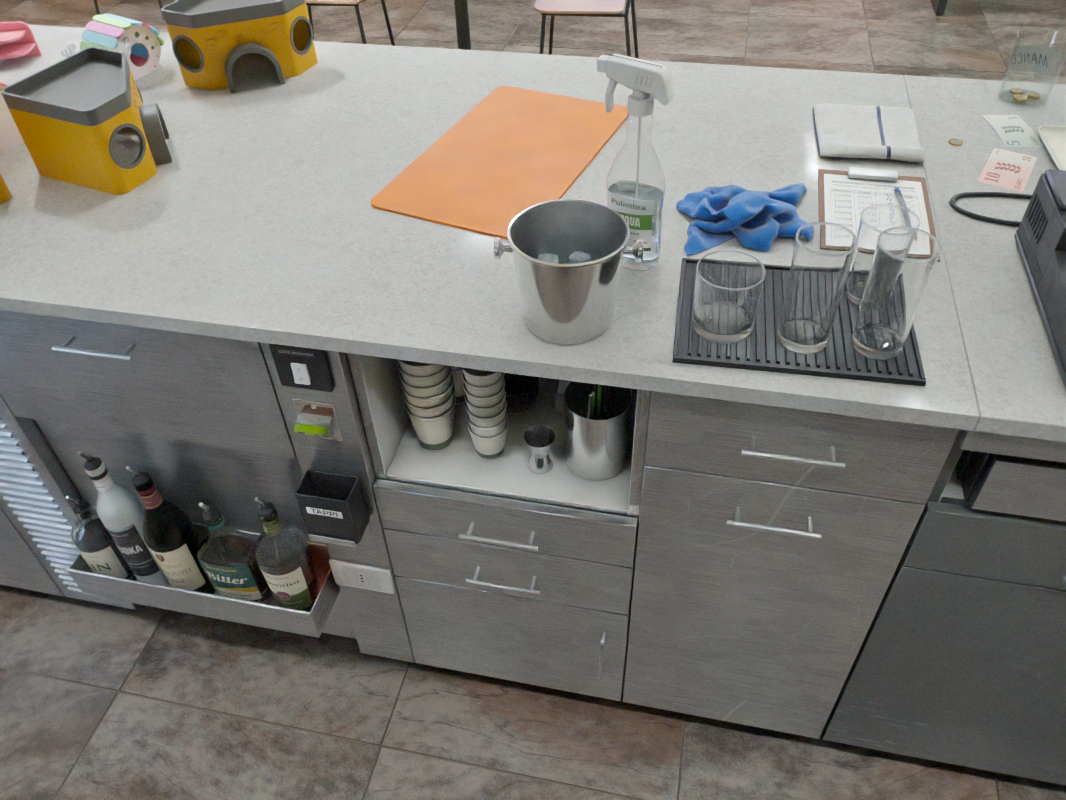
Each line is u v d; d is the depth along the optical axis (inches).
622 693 71.20
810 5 182.78
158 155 57.49
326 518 53.64
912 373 40.34
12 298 47.32
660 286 46.39
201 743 69.14
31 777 67.54
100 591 64.86
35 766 68.17
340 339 43.99
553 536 53.66
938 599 49.86
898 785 65.18
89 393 53.77
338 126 61.33
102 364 51.49
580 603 58.22
